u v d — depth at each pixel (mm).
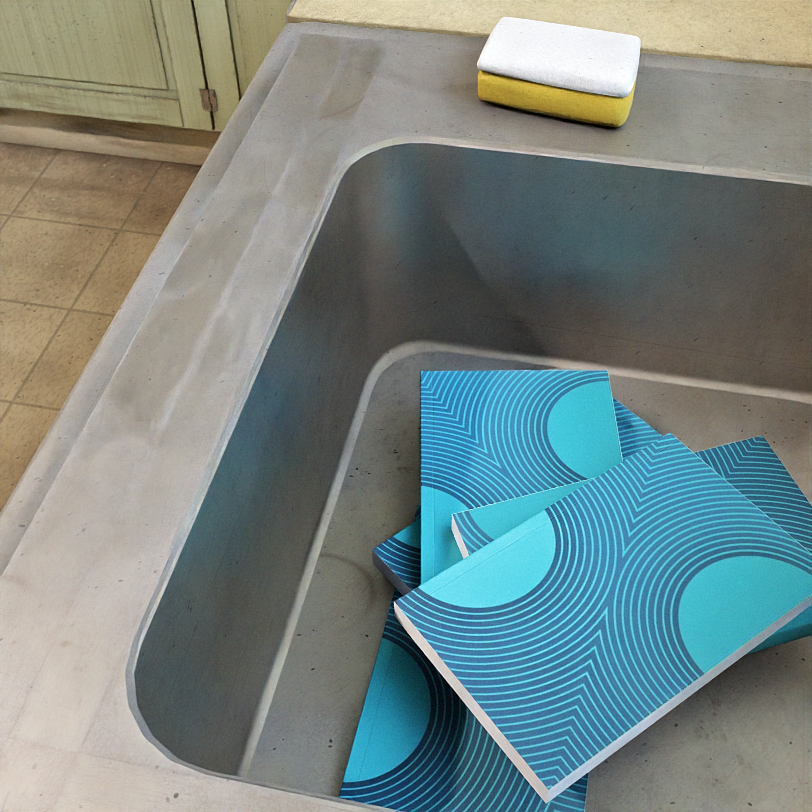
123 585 470
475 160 699
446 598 575
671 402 770
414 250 756
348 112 717
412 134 699
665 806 574
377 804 562
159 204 2128
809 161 671
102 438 528
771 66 744
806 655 633
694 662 547
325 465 704
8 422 1745
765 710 610
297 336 619
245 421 550
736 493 619
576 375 726
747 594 573
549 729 524
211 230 635
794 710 610
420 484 666
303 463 655
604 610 568
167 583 474
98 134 2212
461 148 695
